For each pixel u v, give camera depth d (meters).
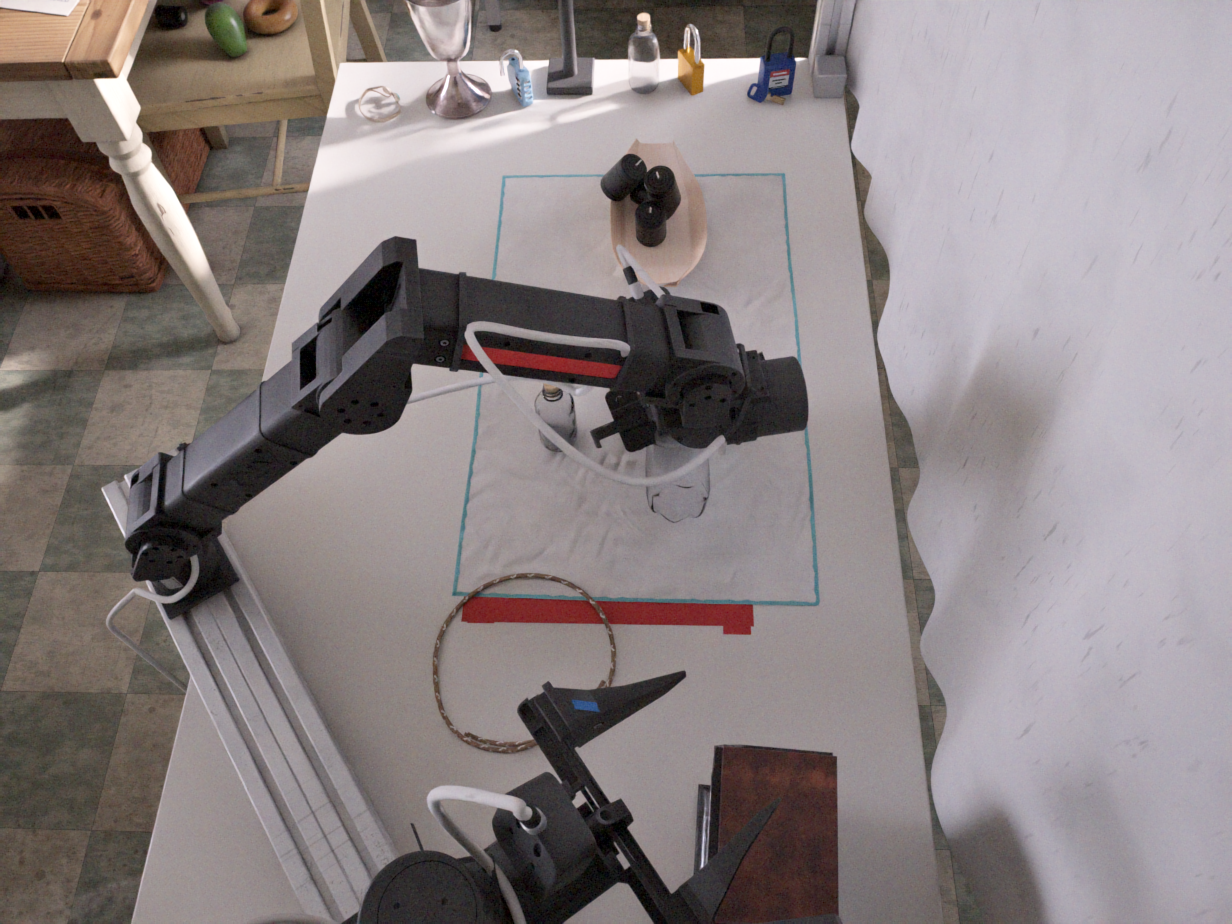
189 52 1.940
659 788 0.885
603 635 0.958
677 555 0.995
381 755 0.910
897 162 1.088
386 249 0.687
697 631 0.956
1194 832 0.497
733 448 1.052
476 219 1.228
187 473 0.810
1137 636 0.516
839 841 0.857
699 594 0.973
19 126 2.095
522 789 0.498
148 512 0.823
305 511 1.037
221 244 2.304
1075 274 0.630
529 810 0.461
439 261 1.198
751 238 1.194
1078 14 0.636
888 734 0.900
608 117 1.308
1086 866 0.622
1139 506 0.544
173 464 0.832
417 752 0.910
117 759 1.725
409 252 0.687
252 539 1.024
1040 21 0.678
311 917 0.669
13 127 2.100
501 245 1.205
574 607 0.973
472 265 1.192
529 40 2.613
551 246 1.201
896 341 1.050
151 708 1.767
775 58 1.275
